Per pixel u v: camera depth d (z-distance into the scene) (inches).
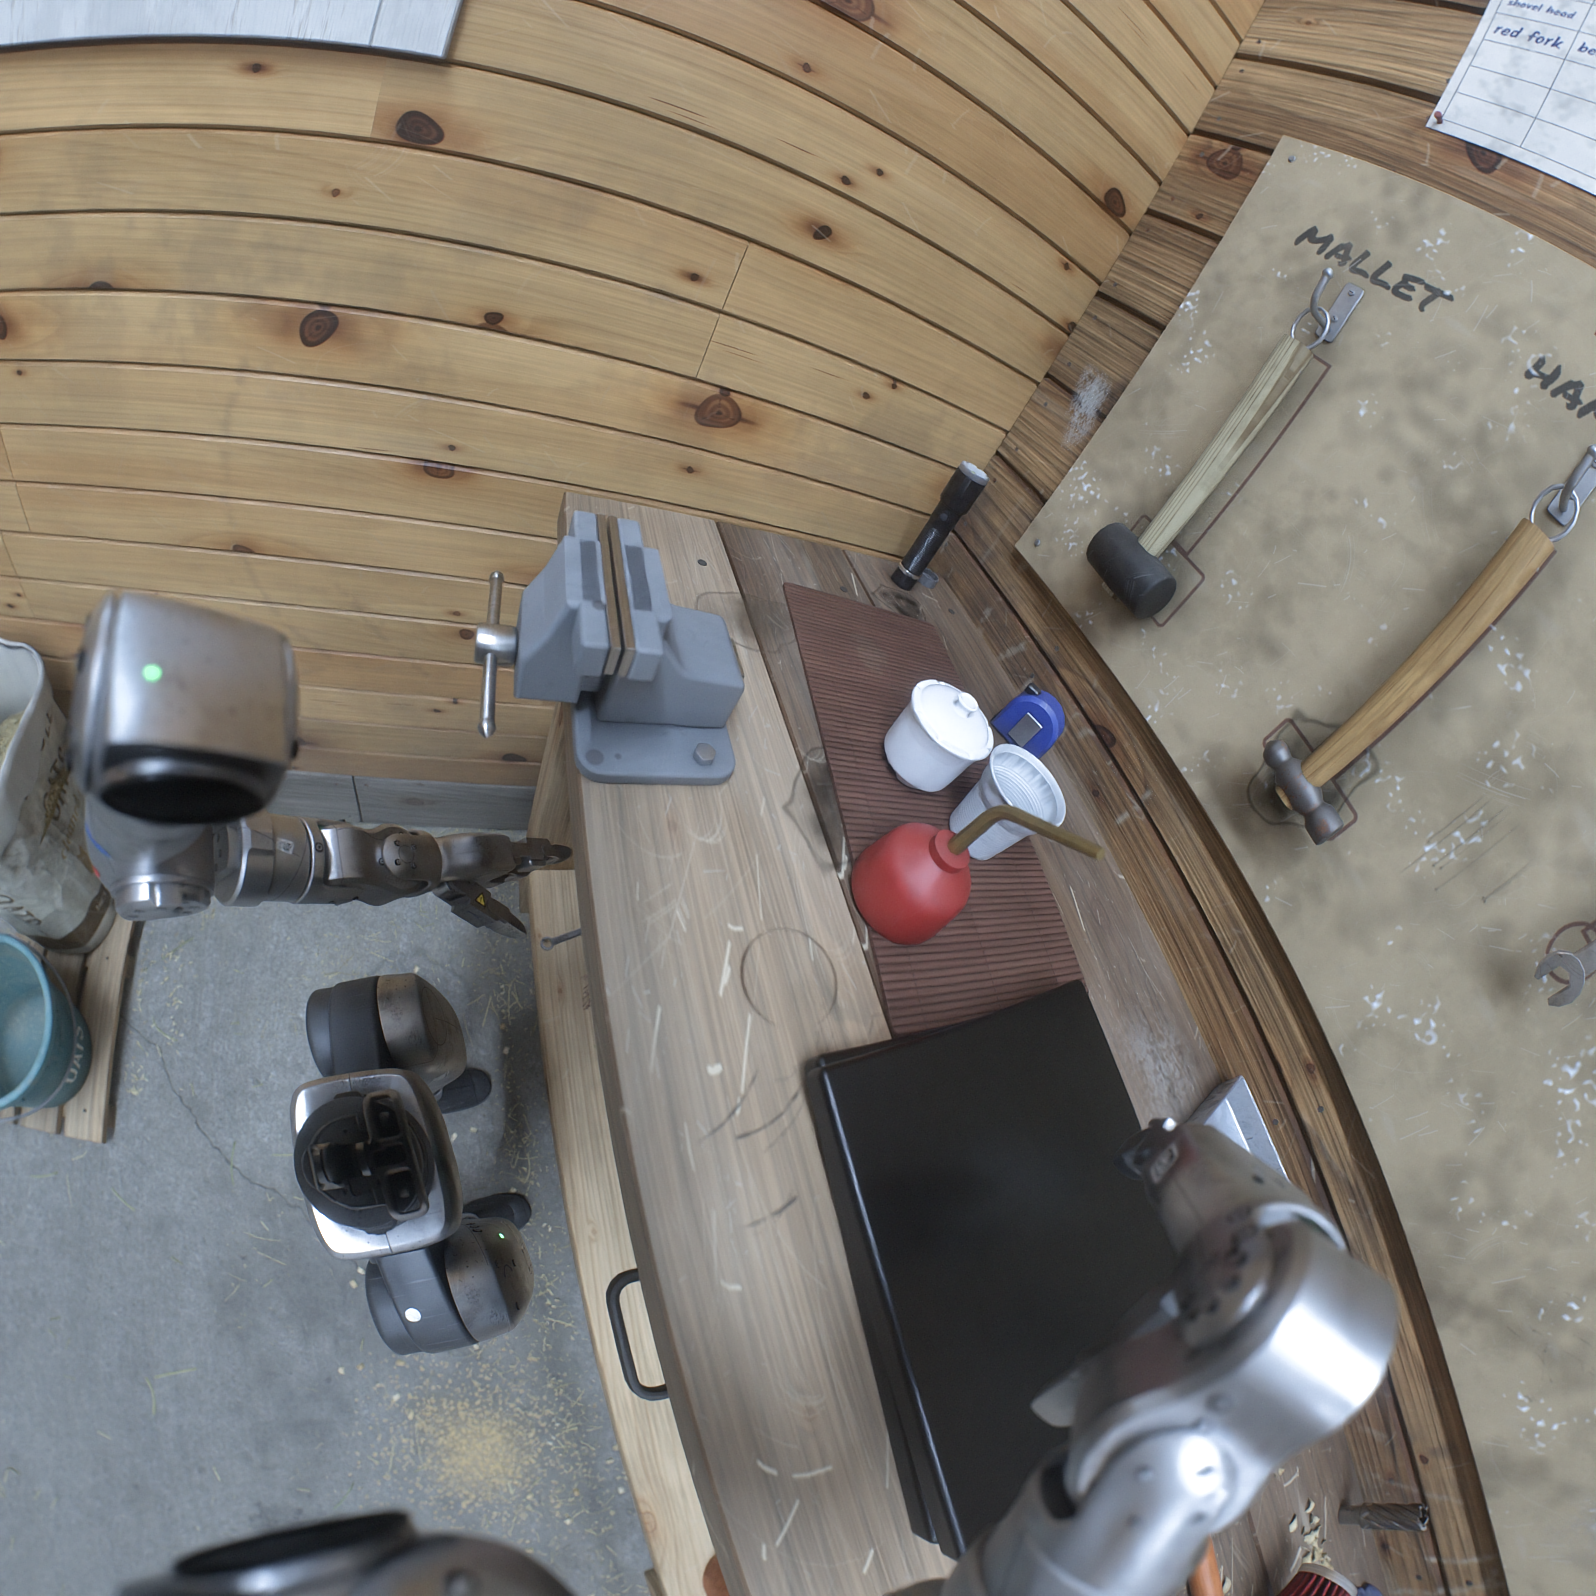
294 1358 16.94
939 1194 10.42
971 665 30.33
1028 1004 14.95
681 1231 9.65
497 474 27.04
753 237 21.77
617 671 14.48
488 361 22.88
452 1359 21.35
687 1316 8.33
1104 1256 9.92
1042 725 25.24
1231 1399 2.23
